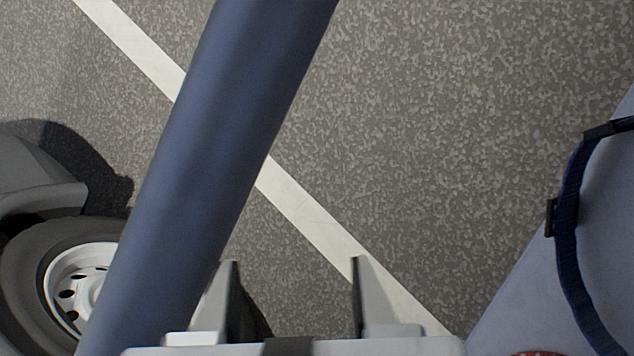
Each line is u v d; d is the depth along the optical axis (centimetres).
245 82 37.1
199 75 37.9
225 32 36.7
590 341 55.9
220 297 26.8
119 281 42.5
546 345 60.6
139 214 41.3
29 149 286.7
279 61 36.8
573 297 56.7
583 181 57.9
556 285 59.8
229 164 39.0
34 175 277.2
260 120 38.2
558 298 59.8
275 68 36.9
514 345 62.1
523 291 61.3
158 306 42.4
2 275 244.2
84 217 274.0
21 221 270.0
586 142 54.7
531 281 60.9
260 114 38.0
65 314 247.8
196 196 39.6
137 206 41.5
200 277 42.3
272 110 38.2
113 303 43.0
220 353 22.5
